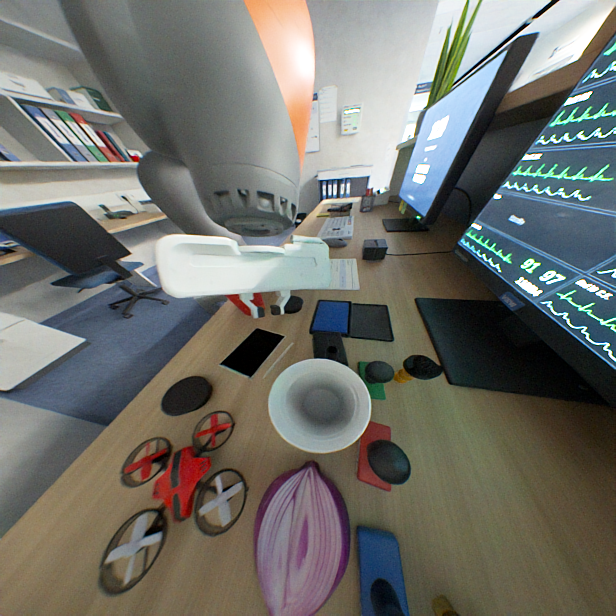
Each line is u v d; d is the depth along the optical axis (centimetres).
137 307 160.2
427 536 13.2
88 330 139.6
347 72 181.4
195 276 16.2
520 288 20.8
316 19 159.8
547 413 18.6
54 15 128.2
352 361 25.4
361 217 91.8
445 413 19.4
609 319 13.7
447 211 82.0
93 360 114.5
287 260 20.4
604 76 15.7
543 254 18.8
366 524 13.9
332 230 73.3
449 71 82.6
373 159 237.2
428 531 13.4
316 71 184.0
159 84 10.4
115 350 119.9
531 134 46.1
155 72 10.0
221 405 22.1
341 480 15.9
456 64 81.4
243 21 9.4
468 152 37.3
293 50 11.3
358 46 167.9
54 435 53.6
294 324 32.5
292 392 17.1
